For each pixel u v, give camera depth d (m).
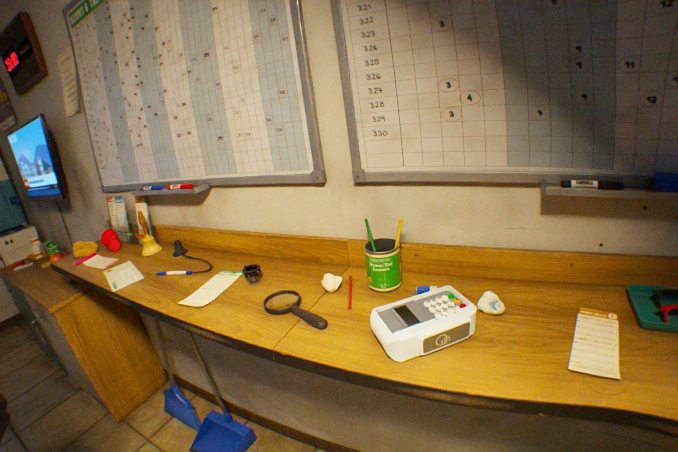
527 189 0.643
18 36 1.294
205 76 0.871
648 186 0.506
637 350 0.425
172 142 1.023
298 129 0.806
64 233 1.899
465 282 0.730
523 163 0.614
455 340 0.541
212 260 1.025
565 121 0.549
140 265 1.053
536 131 0.581
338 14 0.657
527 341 0.518
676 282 0.531
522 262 0.681
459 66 0.602
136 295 0.851
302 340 0.619
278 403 1.345
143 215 1.122
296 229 0.941
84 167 1.426
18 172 2.068
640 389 0.363
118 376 1.516
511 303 0.627
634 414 0.337
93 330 1.410
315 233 0.917
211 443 1.387
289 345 0.609
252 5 0.732
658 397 0.346
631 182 0.520
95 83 1.133
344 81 0.710
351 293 0.750
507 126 0.604
